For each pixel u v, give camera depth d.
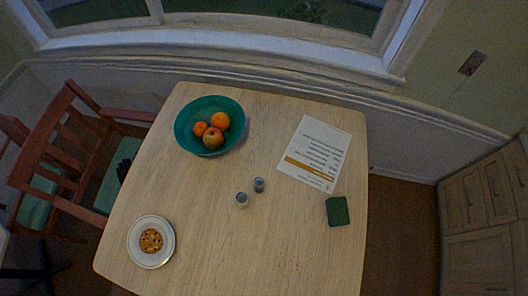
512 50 0.402
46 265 1.011
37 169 0.603
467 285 0.766
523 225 0.546
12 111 1.094
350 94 0.872
